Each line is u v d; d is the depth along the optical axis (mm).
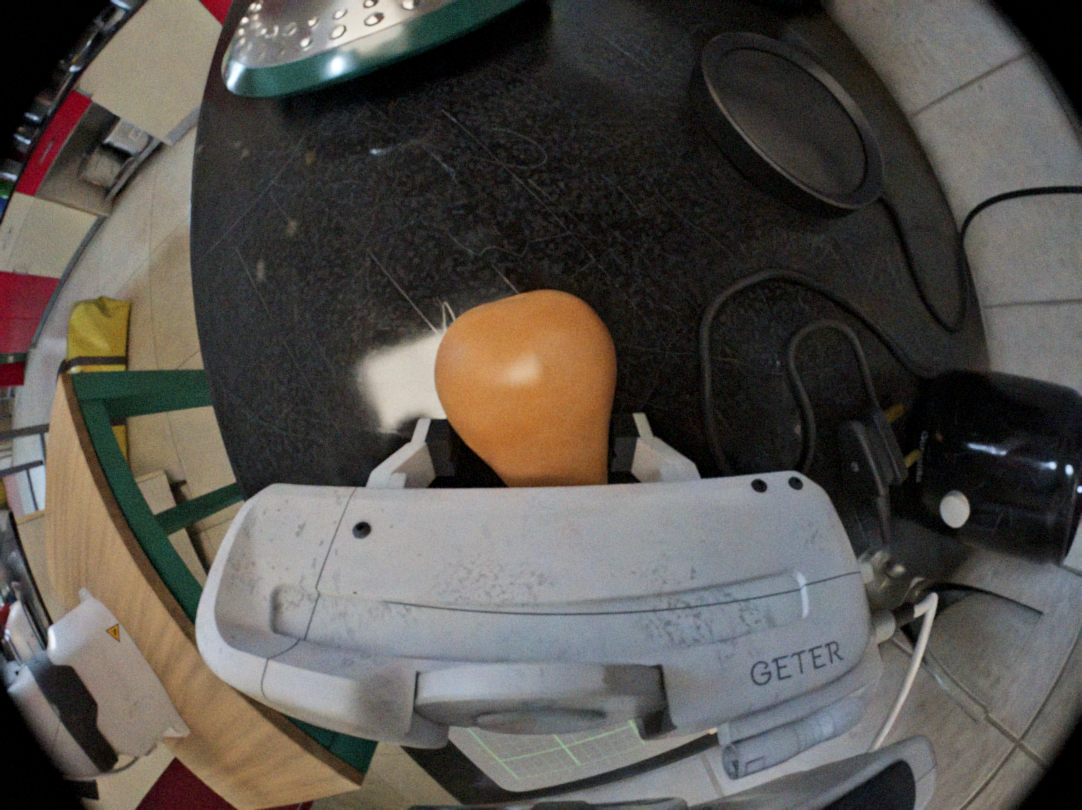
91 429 152
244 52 95
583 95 169
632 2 159
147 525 176
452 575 91
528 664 62
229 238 165
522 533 102
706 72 146
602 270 180
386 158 168
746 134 154
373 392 180
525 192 174
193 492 1014
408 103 164
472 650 78
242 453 179
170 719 144
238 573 79
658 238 180
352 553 93
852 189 164
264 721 159
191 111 735
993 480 114
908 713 138
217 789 174
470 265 177
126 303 876
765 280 184
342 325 176
